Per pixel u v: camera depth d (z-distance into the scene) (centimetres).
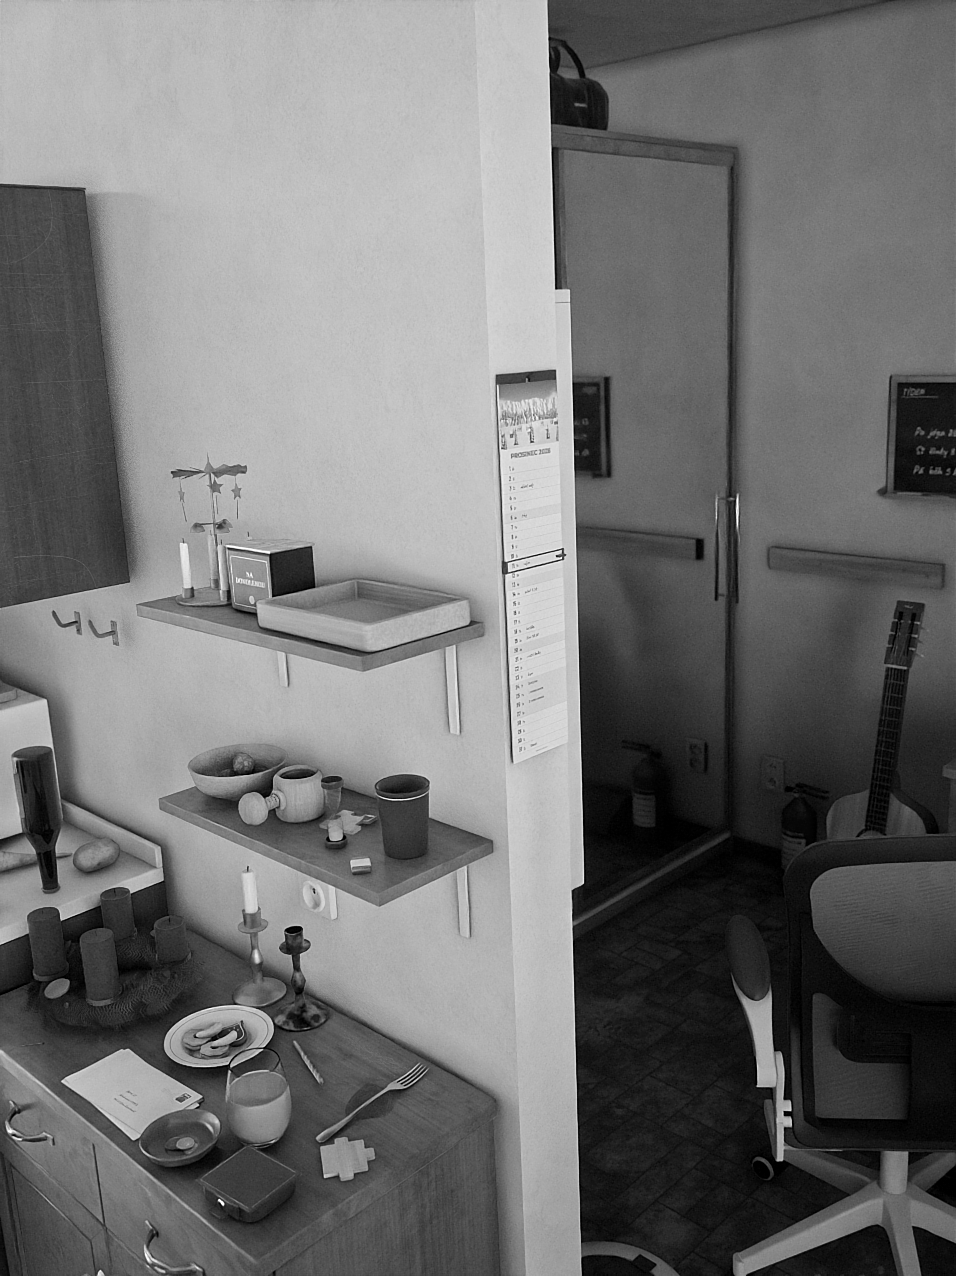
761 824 416.5
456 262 142.3
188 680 203.8
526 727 154.7
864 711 380.4
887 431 356.4
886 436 356.9
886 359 352.2
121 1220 166.1
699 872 411.5
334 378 161.8
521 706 153.5
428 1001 175.6
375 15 143.2
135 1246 164.6
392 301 151.1
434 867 151.1
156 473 197.5
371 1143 157.8
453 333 145.0
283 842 160.4
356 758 175.7
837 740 389.2
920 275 340.4
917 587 359.8
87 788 238.9
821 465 373.3
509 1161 170.1
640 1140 278.9
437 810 165.3
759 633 401.3
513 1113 167.3
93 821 232.7
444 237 142.8
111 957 183.6
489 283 140.2
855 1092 209.5
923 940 198.4
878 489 362.1
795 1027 209.3
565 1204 177.4
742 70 364.8
